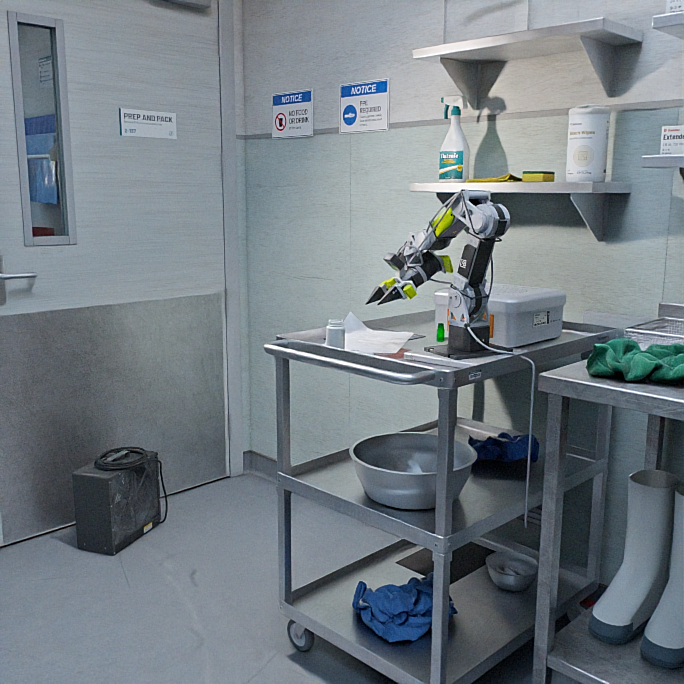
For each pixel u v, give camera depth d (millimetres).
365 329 2208
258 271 3355
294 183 3111
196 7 3029
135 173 2951
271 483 3431
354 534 2920
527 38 2037
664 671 1730
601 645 1829
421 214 2664
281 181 3166
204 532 2930
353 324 2189
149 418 3149
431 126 2583
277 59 3086
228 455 3474
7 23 2546
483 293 1822
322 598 2187
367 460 2073
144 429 3139
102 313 2934
